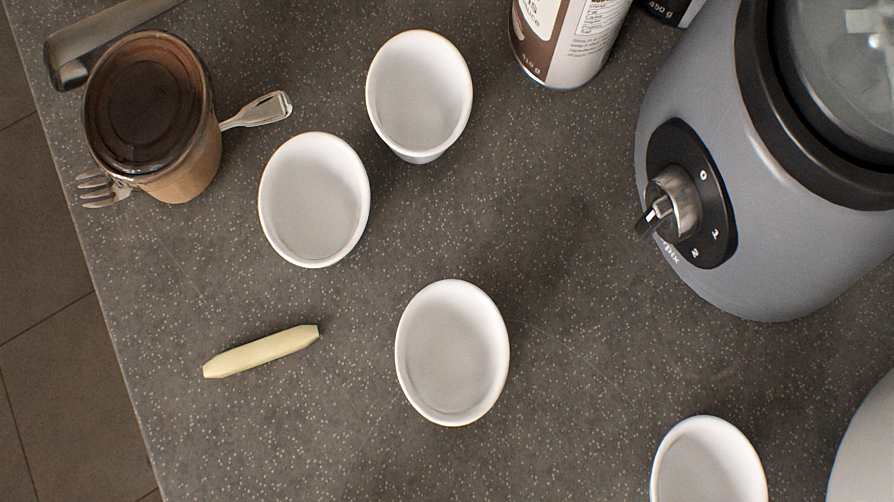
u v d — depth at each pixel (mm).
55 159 512
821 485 489
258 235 507
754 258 435
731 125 406
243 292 498
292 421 482
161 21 536
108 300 493
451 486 478
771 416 497
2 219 1433
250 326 493
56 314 1400
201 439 477
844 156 377
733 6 414
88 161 512
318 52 537
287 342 481
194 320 493
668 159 454
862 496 413
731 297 477
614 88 541
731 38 408
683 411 495
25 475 1338
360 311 499
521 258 512
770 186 399
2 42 1508
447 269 508
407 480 477
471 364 488
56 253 1424
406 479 478
